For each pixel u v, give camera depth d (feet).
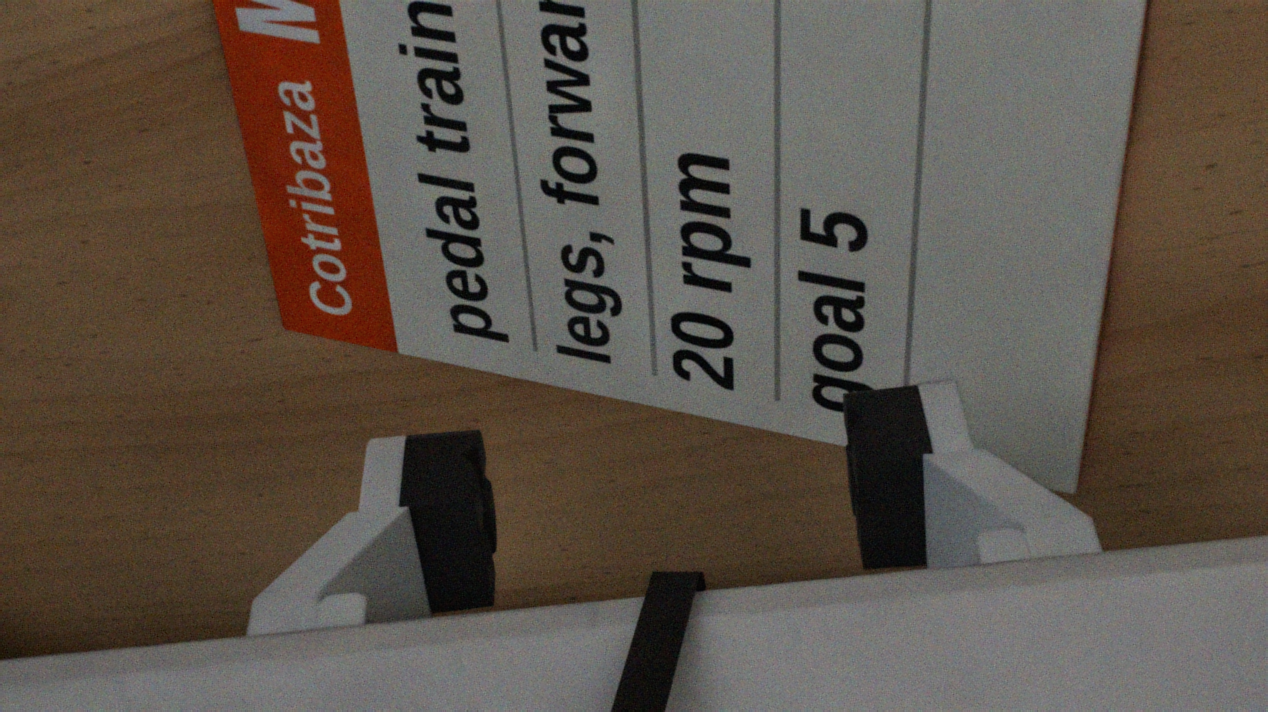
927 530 0.877
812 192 1.090
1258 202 1.017
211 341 1.350
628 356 1.218
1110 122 1.001
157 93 1.215
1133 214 1.046
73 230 1.321
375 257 1.232
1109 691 0.696
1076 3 0.964
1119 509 1.186
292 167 1.204
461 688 0.729
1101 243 1.051
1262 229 1.027
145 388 1.406
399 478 0.881
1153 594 0.731
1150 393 1.121
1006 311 1.101
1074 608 0.729
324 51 1.136
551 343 1.231
